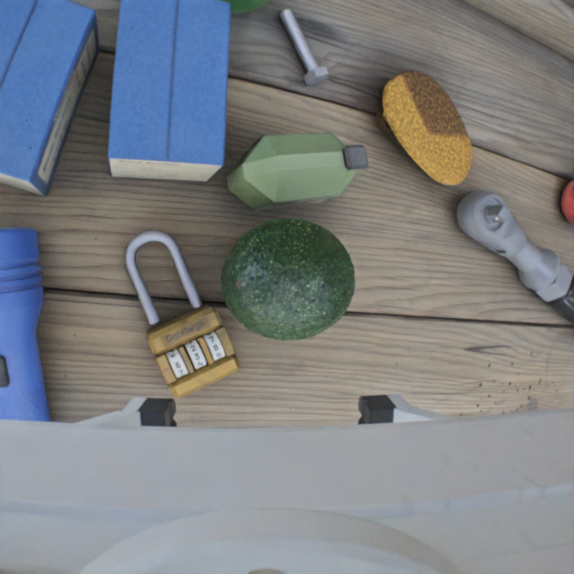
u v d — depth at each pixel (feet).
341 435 0.317
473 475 0.249
